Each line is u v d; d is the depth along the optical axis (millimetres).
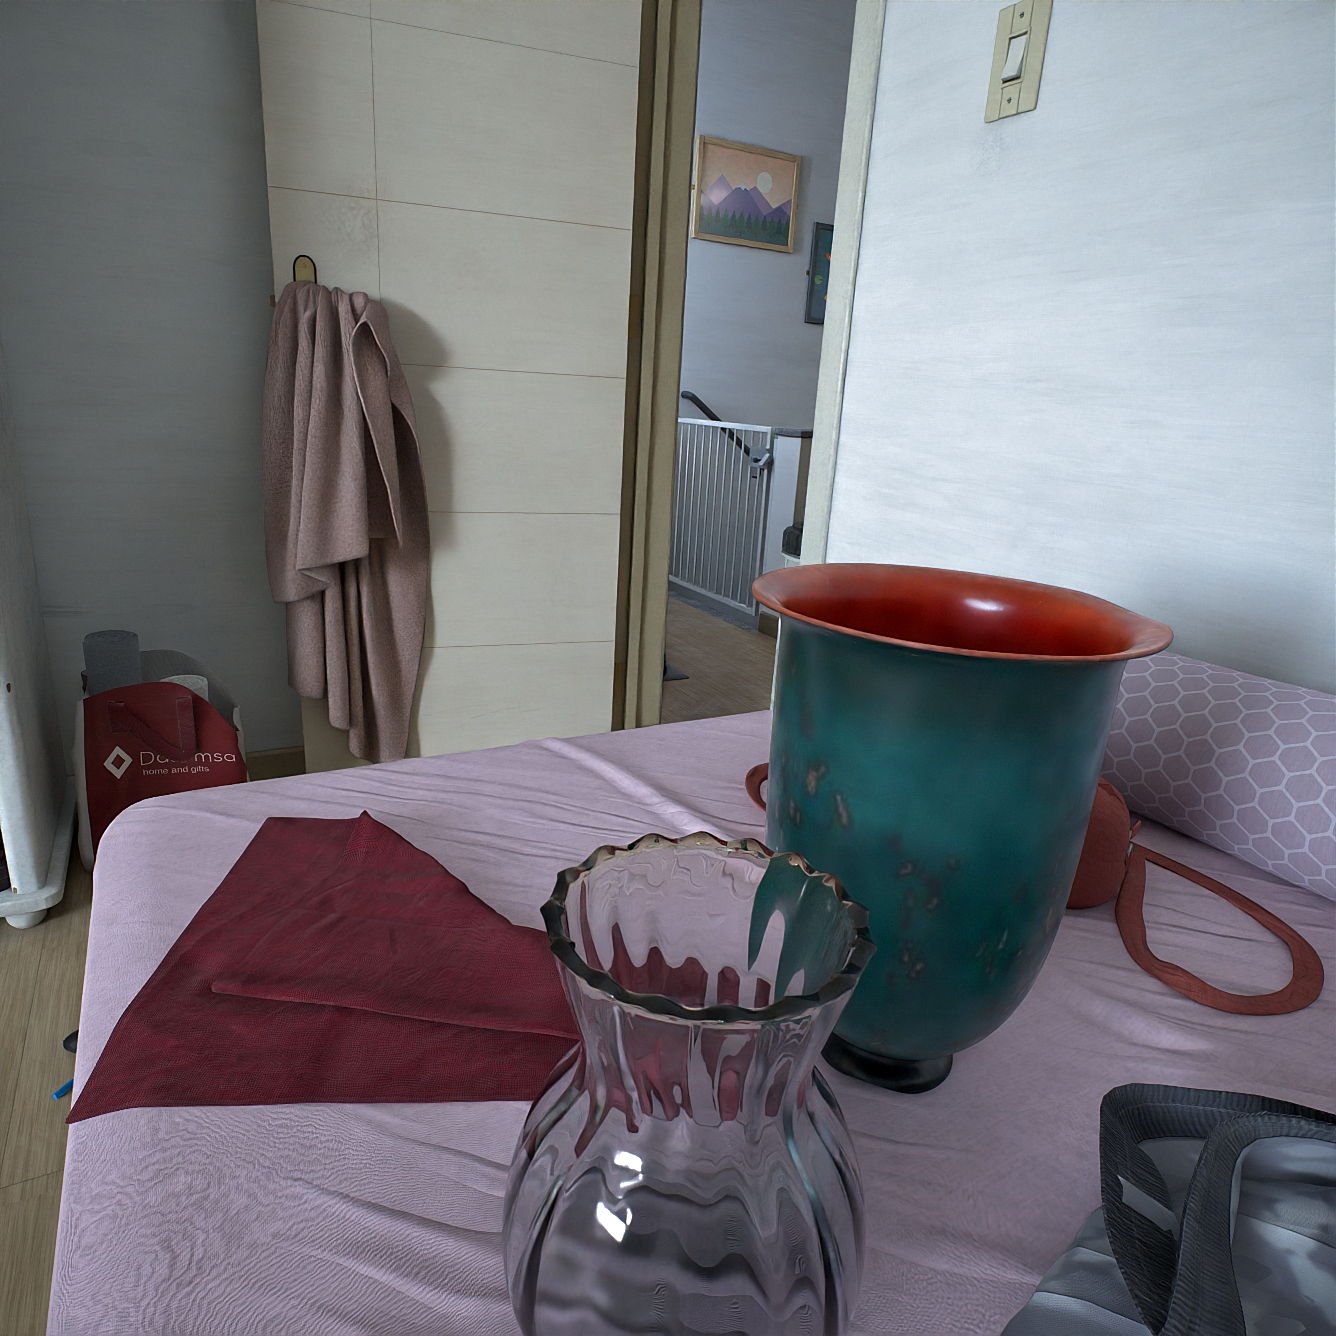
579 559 2042
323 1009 506
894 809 389
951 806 381
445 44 1667
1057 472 1051
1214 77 861
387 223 1721
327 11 1594
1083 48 975
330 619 1816
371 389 1701
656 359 2022
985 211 1106
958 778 377
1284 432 835
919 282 1211
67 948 1438
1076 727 379
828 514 1413
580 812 763
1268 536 856
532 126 1754
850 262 1308
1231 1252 371
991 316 1113
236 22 1659
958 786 378
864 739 389
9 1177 1032
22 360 1648
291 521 1724
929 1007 418
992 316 1112
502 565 1989
